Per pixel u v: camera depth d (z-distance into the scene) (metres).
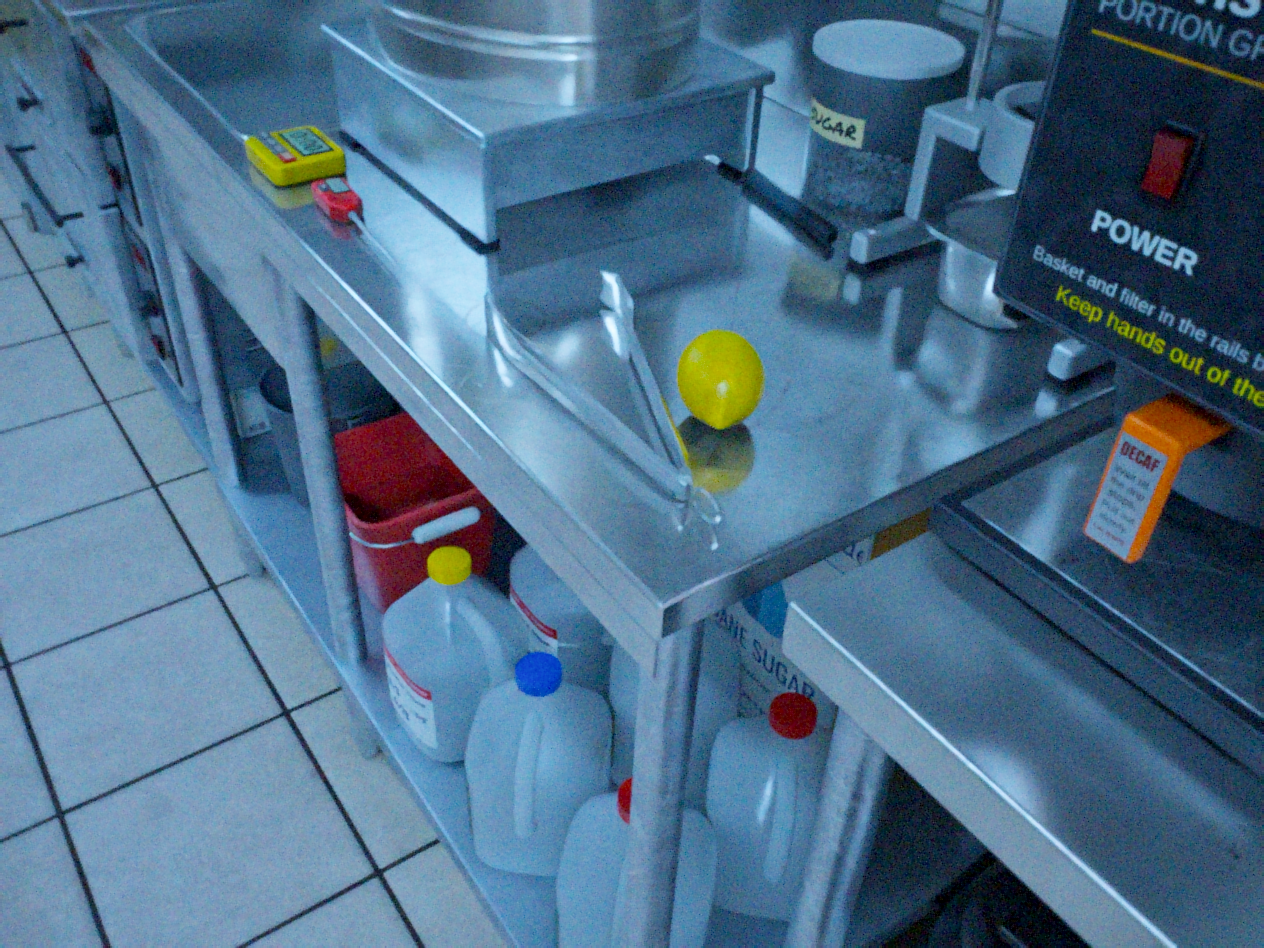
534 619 1.357
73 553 1.887
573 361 0.782
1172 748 0.535
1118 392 0.568
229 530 1.945
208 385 1.610
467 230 0.920
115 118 1.444
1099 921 0.485
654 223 0.956
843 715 0.643
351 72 1.011
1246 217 0.429
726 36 1.223
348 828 1.493
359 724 1.520
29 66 1.685
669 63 0.910
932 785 0.551
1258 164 0.419
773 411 0.743
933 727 0.540
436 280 0.865
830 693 0.598
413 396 0.808
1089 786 0.516
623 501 0.664
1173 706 0.534
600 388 0.757
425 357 0.779
